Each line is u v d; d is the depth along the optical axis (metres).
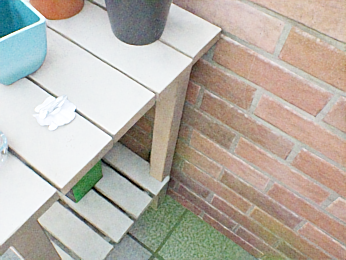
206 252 1.101
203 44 0.546
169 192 1.184
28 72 0.469
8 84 0.461
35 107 0.450
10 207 0.372
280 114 0.641
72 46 0.519
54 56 0.504
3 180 0.389
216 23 0.593
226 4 0.557
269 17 0.526
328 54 0.507
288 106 0.620
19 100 0.454
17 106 0.448
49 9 0.529
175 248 1.100
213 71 0.674
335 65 0.512
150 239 1.108
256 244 1.045
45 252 0.550
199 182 1.006
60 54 0.508
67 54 0.509
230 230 1.097
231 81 0.662
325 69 0.526
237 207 0.969
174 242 1.111
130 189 0.968
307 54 0.527
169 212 1.165
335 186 0.677
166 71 0.506
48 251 0.558
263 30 0.547
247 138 0.748
